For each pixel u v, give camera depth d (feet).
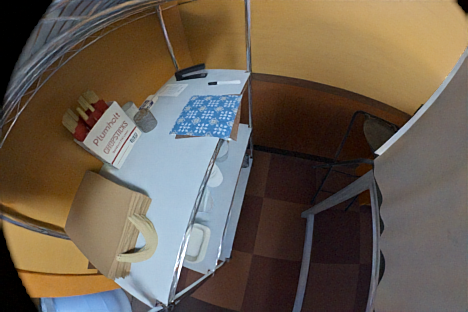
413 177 0.707
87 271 0.797
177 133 1.293
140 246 0.799
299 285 2.432
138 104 1.529
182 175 1.086
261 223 3.756
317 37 1.650
